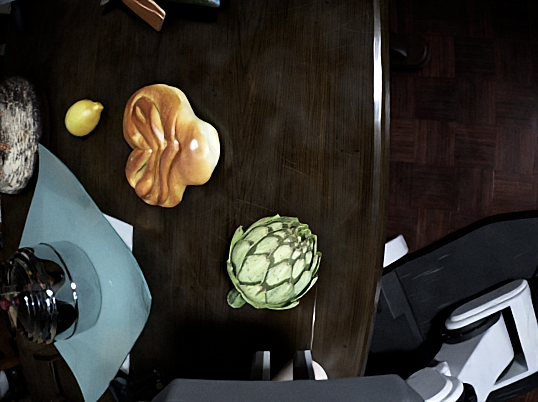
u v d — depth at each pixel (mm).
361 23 427
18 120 667
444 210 1119
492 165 1034
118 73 619
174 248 594
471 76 1032
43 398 910
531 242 852
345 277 471
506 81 981
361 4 424
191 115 529
